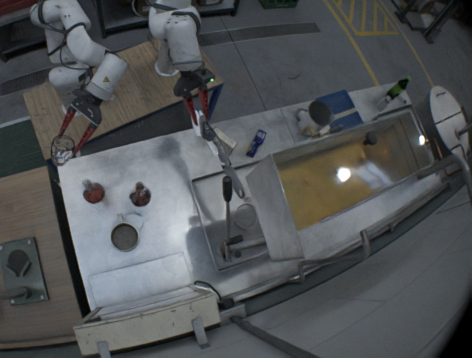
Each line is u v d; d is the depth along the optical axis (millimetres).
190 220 1211
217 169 1275
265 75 2424
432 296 324
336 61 2502
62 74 1269
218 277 1139
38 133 1522
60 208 1364
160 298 952
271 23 2618
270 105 2335
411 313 325
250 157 1291
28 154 2204
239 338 647
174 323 711
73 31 923
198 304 726
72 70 1272
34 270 1123
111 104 1570
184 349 694
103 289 1098
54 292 1118
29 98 1587
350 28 2662
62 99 1425
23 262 1131
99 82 935
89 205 1229
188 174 1269
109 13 2478
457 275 315
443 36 2823
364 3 2834
